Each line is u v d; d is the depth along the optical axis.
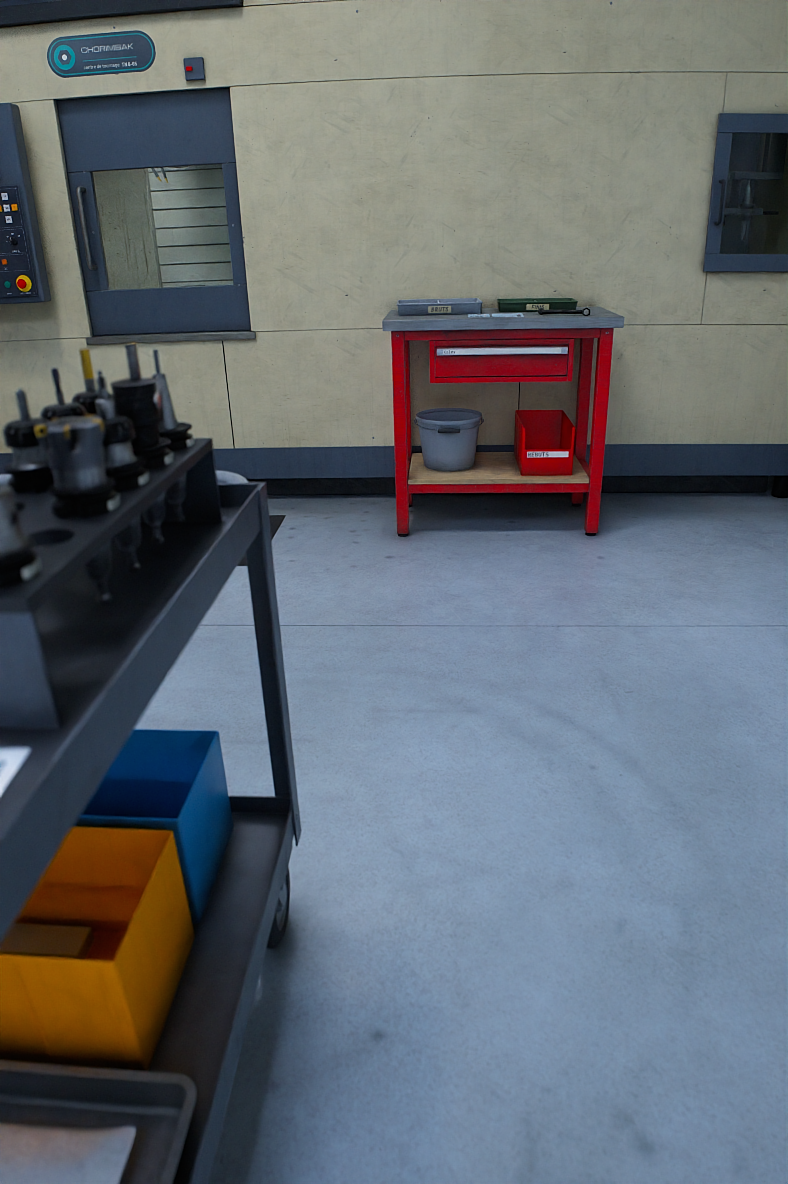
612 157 3.018
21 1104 0.854
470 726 1.961
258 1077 1.127
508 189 3.090
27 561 0.580
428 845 1.575
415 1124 1.059
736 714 1.972
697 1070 1.115
